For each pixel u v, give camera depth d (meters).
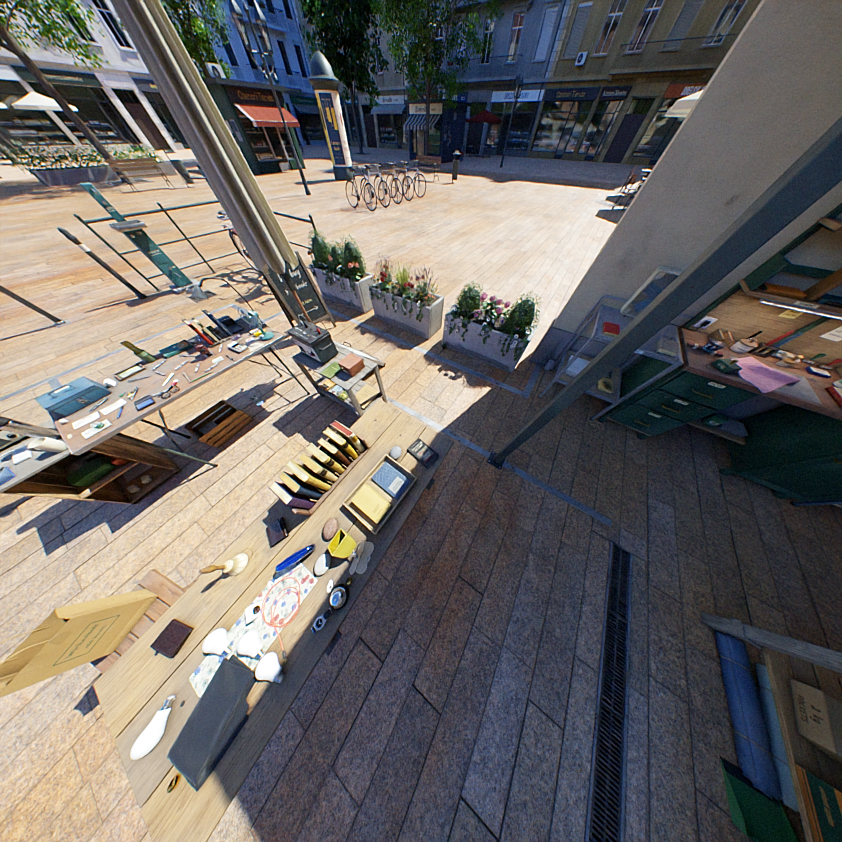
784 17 0.853
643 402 1.714
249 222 1.358
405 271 2.554
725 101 1.020
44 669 0.696
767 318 1.395
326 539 0.851
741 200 1.175
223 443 1.917
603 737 1.074
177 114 1.013
